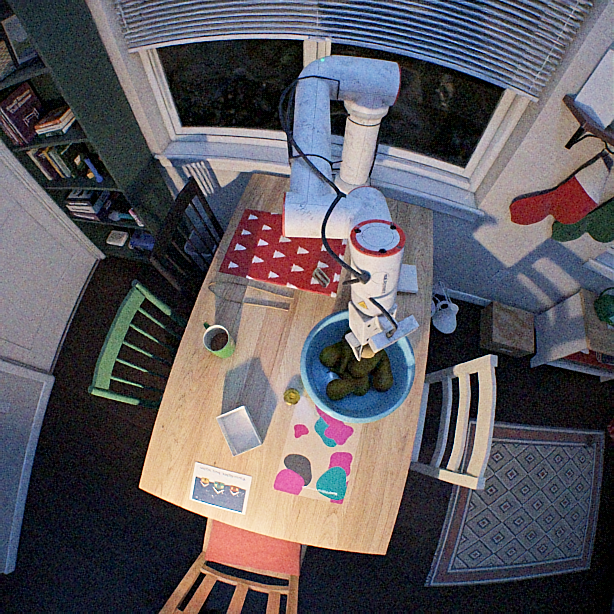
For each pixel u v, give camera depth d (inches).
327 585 44.14
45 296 57.93
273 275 39.24
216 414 32.29
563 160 26.87
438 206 44.31
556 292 53.24
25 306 51.63
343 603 42.00
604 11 10.48
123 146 39.34
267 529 26.96
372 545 25.89
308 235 19.04
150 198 51.91
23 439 49.51
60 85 22.78
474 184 41.78
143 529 48.19
